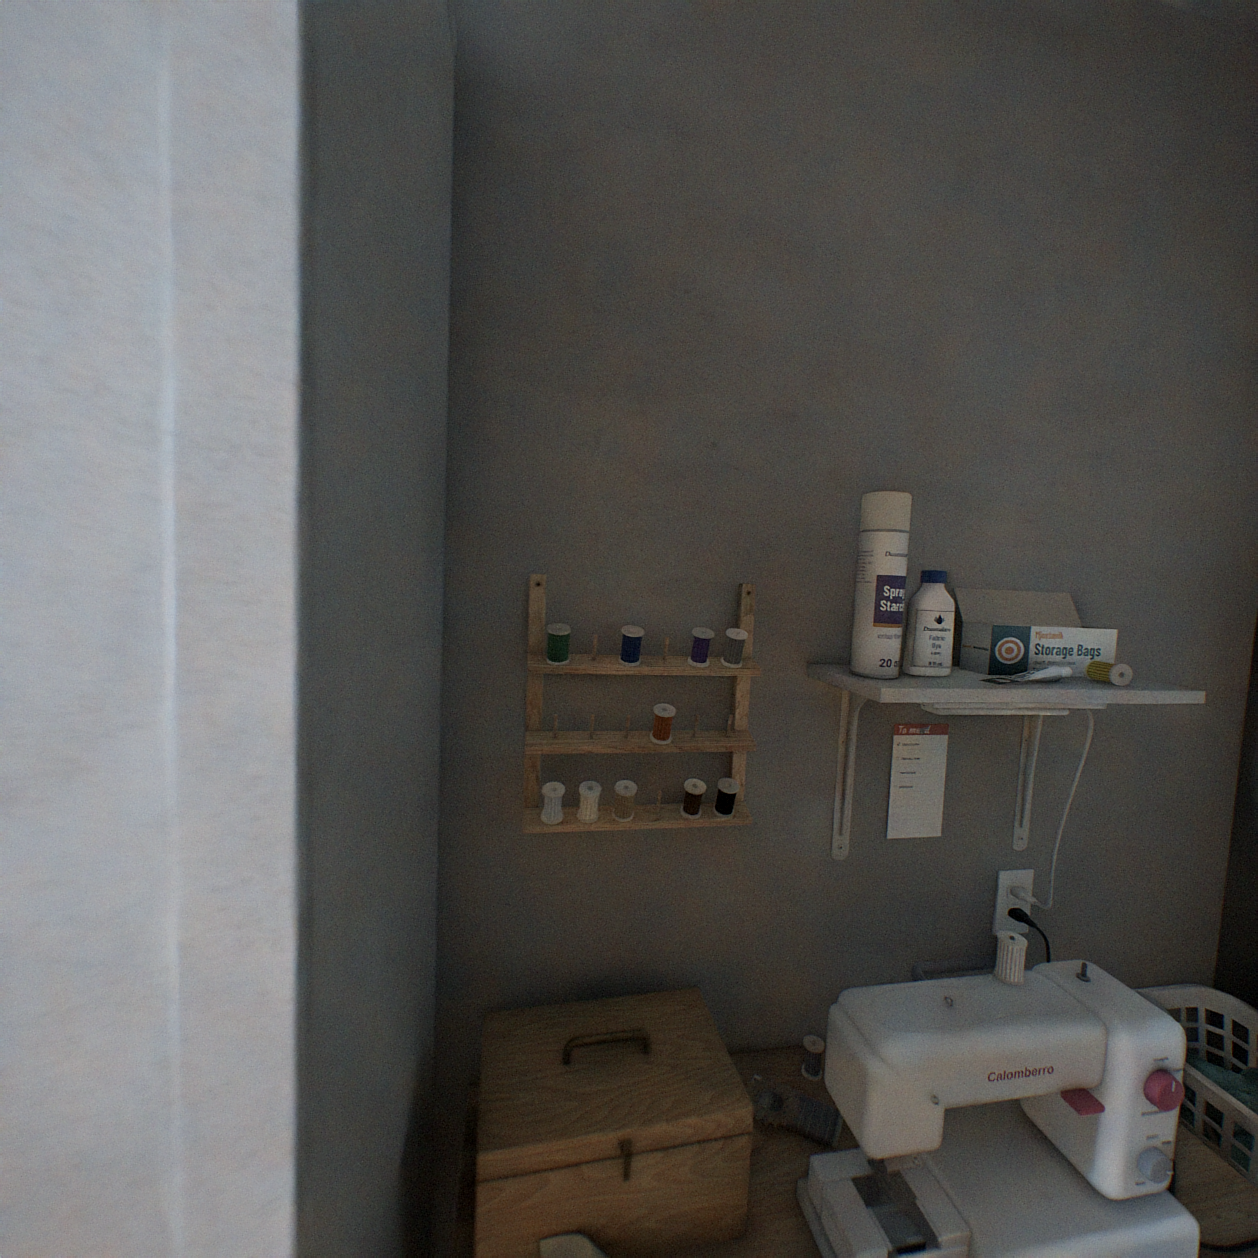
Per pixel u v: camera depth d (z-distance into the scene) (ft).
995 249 3.033
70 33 0.864
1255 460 3.455
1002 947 2.289
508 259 2.590
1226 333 3.347
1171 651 3.444
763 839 3.038
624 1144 2.042
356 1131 1.422
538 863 2.822
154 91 0.889
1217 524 3.438
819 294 2.872
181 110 0.875
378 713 1.512
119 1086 0.985
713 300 2.776
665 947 2.980
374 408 1.384
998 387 3.097
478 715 2.715
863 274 2.907
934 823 3.208
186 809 0.949
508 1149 1.963
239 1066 0.994
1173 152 3.190
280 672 0.960
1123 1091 2.054
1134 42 3.094
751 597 2.869
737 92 2.723
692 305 2.759
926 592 2.723
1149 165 3.168
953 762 3.220
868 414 2.969
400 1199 2.034
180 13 0.866
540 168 2.586
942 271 2.986
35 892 0.940
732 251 2.775
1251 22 3.190
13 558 0.900
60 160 0.874
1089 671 2.835
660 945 2.974
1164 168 3.187
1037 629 2.910
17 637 0.909
